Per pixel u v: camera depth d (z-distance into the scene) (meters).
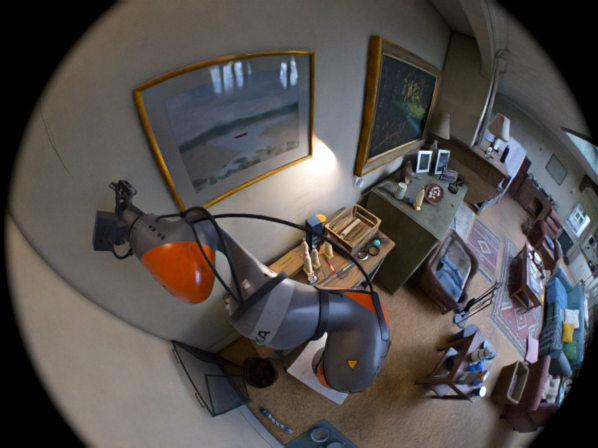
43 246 0.159
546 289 1.491
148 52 0.189
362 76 0.707
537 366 0.582
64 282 0.267
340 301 0.342
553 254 1.494
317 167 0.963
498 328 1.407
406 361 1.420
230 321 0.287
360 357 0.291
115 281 0.494
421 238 1.247
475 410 0.847
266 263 1.198
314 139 0.822
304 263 1.107
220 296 1.071
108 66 0.125
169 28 0.171
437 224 1.187
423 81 0.999
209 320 1.139
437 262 1.670
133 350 0.535
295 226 0.261
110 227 0.209
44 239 0.161
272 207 0.931
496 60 0.527
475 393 0.633
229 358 1.470
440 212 1.269
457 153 1.486
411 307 1.770
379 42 0.532
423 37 0.654
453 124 1.326
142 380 0.450
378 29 0.508
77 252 0.309
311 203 1.128
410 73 0.852
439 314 1.682
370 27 0.485
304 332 0.296
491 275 1.901
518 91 1.028
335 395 0.834
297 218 1.128
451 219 1.229
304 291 0.326
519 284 1.591
